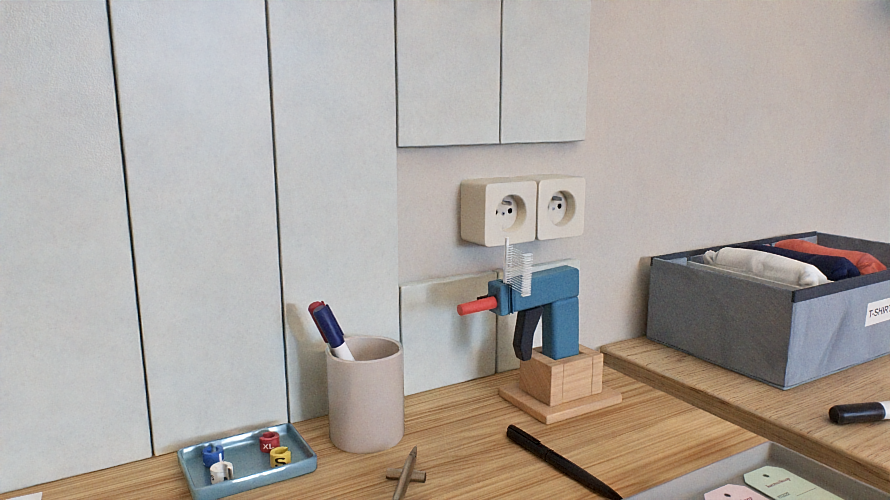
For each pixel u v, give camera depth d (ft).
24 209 1.648
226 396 1.995
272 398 2.071
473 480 1.799
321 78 1.969
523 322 2.130
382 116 2.090
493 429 2.084
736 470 1.812
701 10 2.797
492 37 2.242
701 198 3.010
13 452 1.731
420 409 2.223
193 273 1.882
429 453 1.940
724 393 2.346
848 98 3.457
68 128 1.665
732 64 2.955
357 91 2.033
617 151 2.697
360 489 1.757
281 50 1.896
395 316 2.244
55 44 1.620
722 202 3.090
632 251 2.844
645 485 1.775
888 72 3.605
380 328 2.223
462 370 2.429
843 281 2.430
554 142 2.524
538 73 2.365
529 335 2.146
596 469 1.854
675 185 2.907
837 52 3.337
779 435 2.142
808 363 2.411
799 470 1.807
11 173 1.621
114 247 1.767
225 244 1.913
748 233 3.231
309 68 1.946
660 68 2.736
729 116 3.007
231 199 1.899
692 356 2.695
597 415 2.179
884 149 3.724
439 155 2.280
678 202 2.937
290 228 2.003
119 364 1.825
